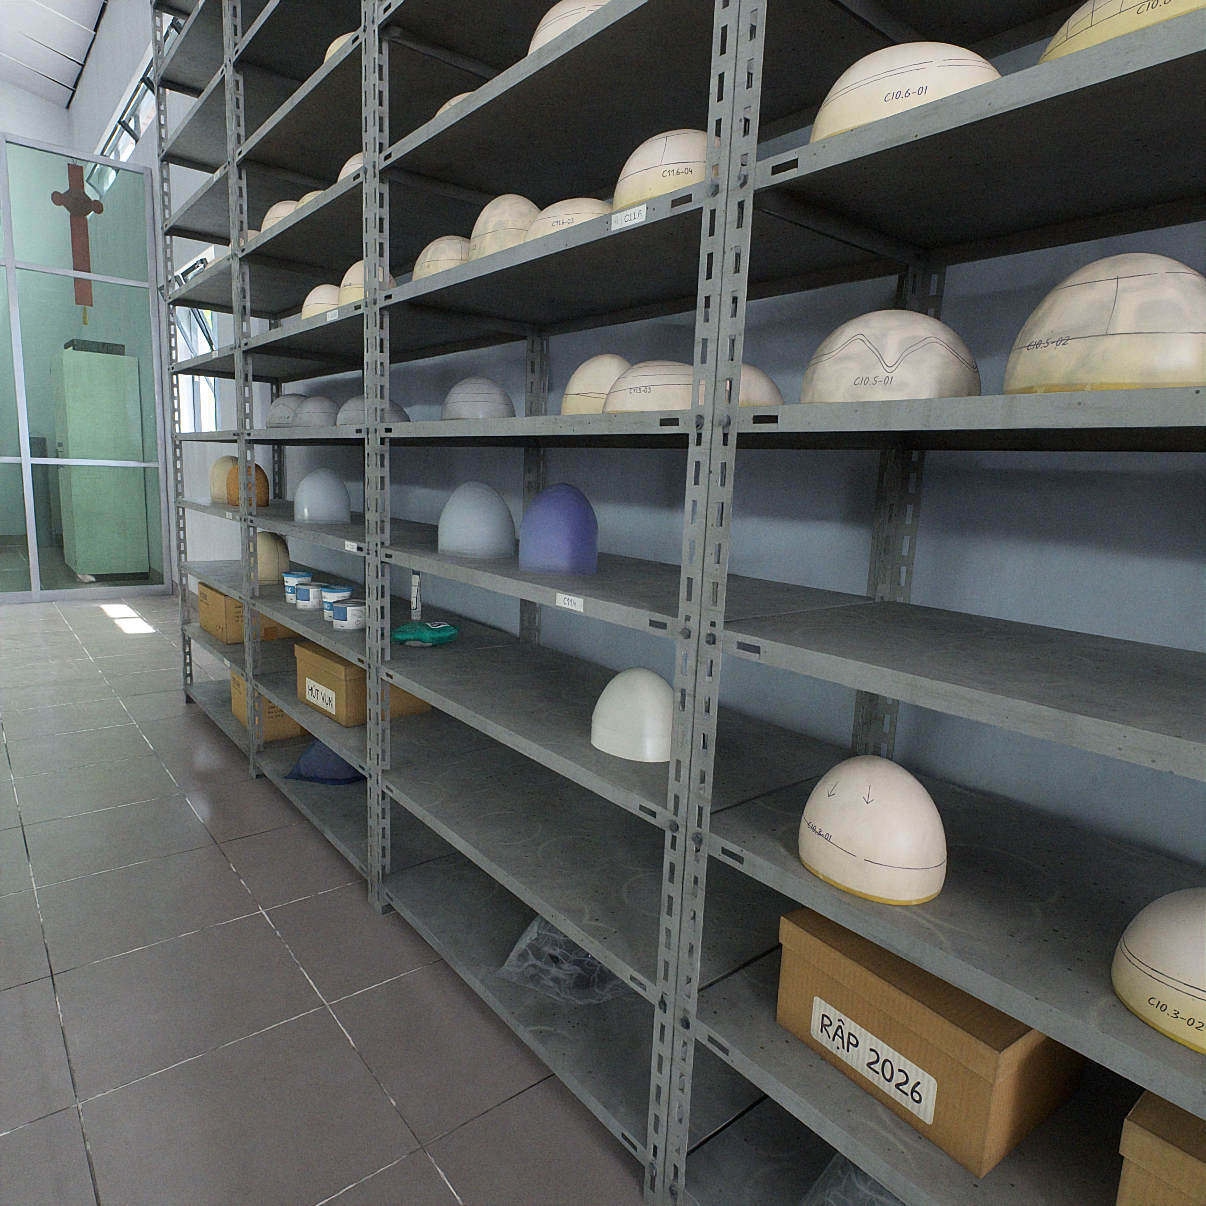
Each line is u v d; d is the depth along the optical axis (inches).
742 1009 43.39
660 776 47.98
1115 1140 35.67
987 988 29.93
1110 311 25.95
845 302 56.60
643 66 48.44
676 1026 43.71
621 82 50.55
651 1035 56.32
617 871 57.79
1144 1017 27.39
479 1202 46.59
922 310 47.93
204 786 103.24
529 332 77.36
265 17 82.15
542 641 89.40
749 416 36.74
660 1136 45.49
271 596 104.24
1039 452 47.30
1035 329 28.12
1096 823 46.38
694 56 47.04
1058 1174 33.77
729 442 37.66
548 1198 47.03
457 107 54.47
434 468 106.20
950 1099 34.18
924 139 29.63
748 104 35.36
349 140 88.32
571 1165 49.32
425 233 85.54
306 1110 52.62
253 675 105.24
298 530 85.91
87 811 94.71
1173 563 42.50
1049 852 40.11
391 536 80.28
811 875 36.74
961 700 29.89
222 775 107.03
